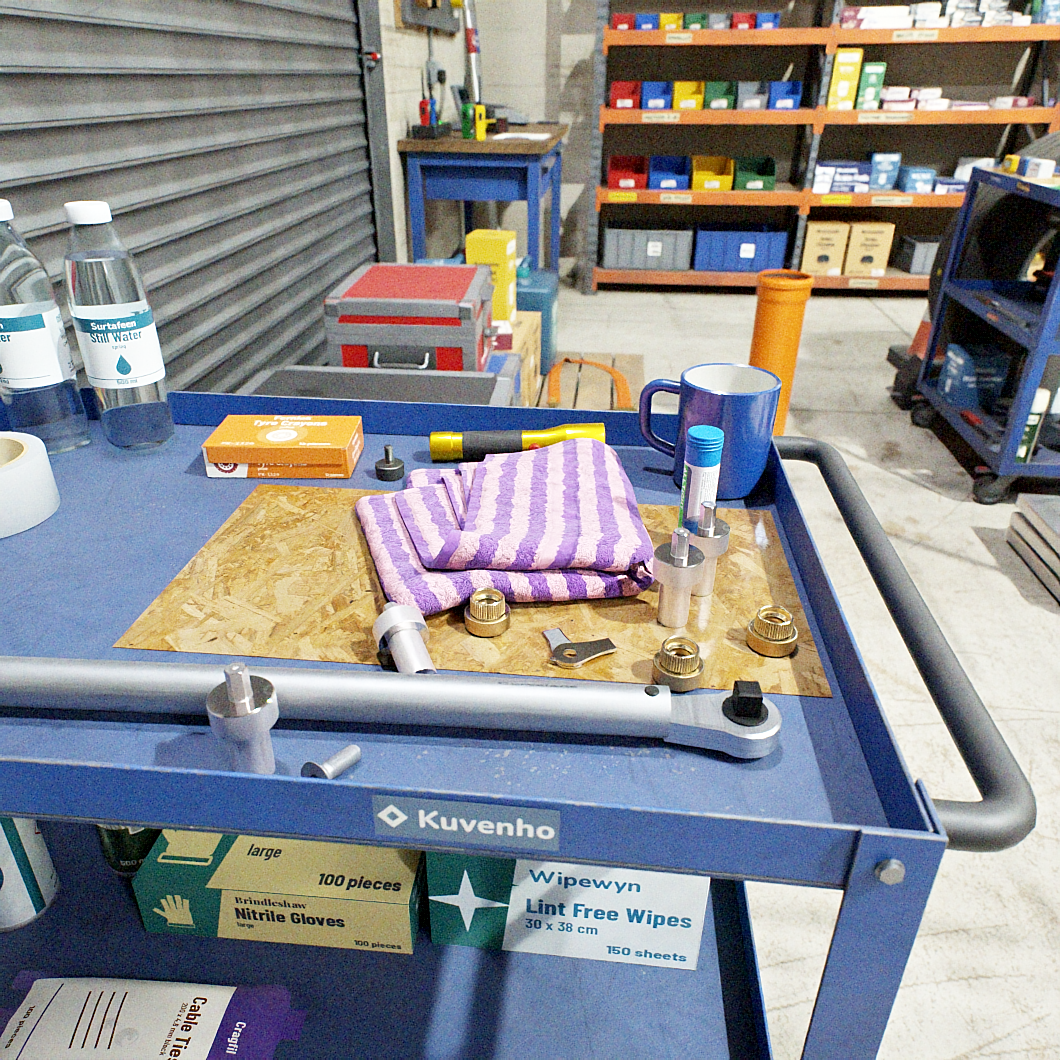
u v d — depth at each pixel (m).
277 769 0.433
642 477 0.748
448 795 0.373
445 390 1.639
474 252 2.519
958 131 4.864
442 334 1.788
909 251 4.901
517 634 0.536
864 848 0.358
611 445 0.812
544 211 5.293
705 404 0.671
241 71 2.131
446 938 0.735
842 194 4.621
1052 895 1.369
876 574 0.571
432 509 0.644
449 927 0.728
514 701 0.439
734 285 4.904
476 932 0.727
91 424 0.849
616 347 4.060
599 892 0.686
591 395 3.027
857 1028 0.414
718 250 4.879
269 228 2.359
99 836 0.790
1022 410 2.375
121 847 0.783
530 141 3.332
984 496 2.579
